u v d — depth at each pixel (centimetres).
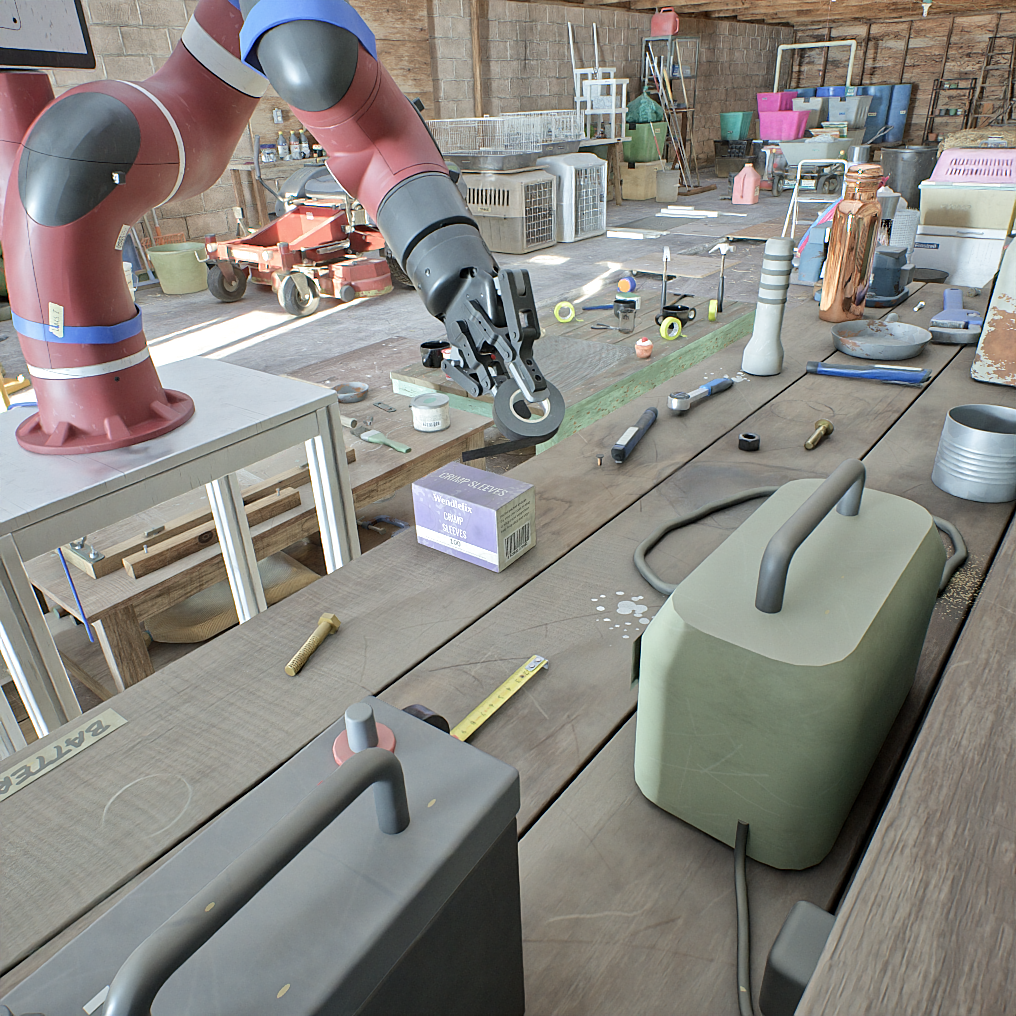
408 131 68.1
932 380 110.9
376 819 26.8
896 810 28.1
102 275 86.0
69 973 22.4
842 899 40.7
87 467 86.8
